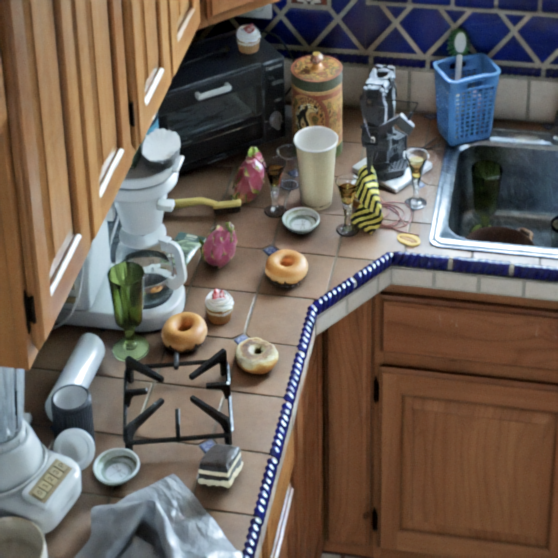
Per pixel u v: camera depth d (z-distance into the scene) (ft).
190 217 12.393
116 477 9.867
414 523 13.080
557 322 11.911
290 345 11.009
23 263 8.023
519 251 11.853
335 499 13.125
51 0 8.087
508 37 13.198
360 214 12.202
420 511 12.998
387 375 12.452
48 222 8.234
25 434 9.586
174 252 10.995
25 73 7.672
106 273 11.528
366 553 13.408
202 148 12.870
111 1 9.095
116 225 11.494
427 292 12.111
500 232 12.718
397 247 11.970
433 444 12.664
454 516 12.948
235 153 13.077
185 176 12.907
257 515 9.600
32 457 9.533
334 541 13.364
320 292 11.509
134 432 10.066
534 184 13.231
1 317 8.110
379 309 12.270
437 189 12.638
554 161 13.112
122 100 9.439
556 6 12.953
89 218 8.984
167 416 10.397
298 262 11.567
